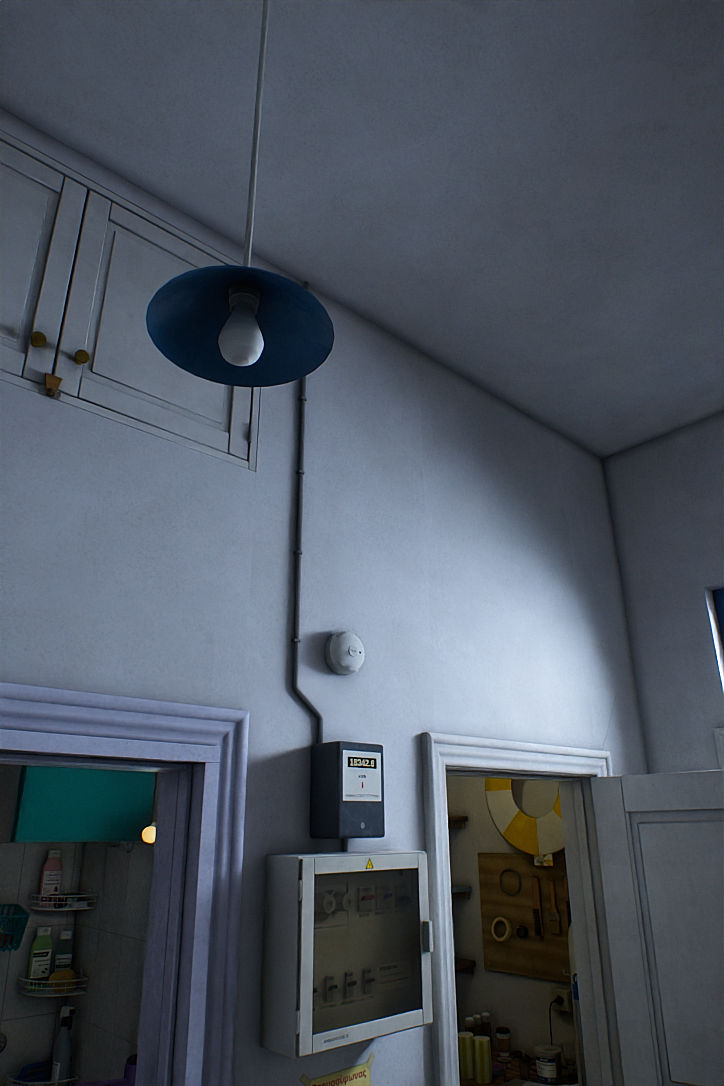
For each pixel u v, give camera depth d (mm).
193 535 1564
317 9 1359
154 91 1511
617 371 2476
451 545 2179
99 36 1399
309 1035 1282
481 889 3570
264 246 1929
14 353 1404
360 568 1885
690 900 2034
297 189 1755
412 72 1479
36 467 1367
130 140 1620
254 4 1349
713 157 1672
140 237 1711
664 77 1489
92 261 1590
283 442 1827
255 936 1395
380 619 1882
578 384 2549
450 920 1731
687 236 1903
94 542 1404
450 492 2253
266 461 1769
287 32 1399
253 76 1483
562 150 1656
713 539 2625
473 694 2050
